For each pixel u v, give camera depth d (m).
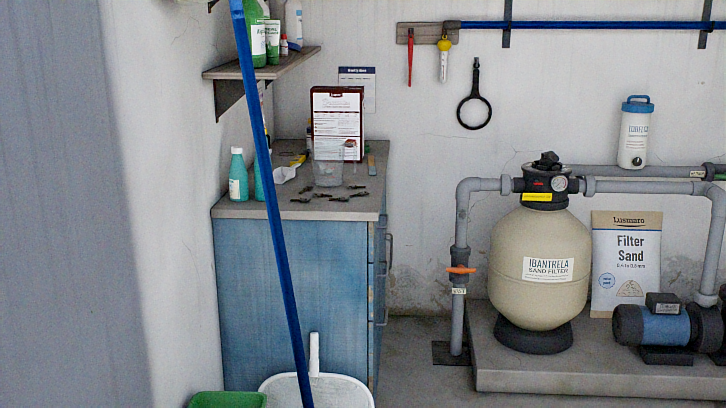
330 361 2.206
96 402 1.335
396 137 3.001
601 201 3.024
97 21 1.308
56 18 1.157
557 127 2.937
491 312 3.067
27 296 1.086
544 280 2.571
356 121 2.552
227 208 2.067
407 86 2.929
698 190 2.596
